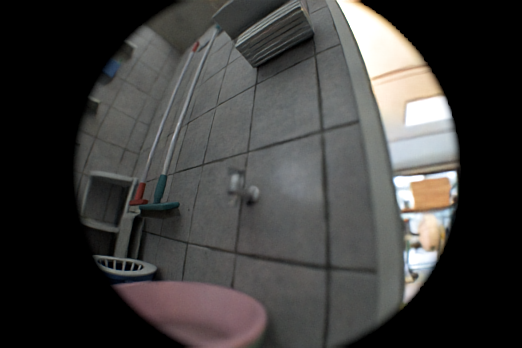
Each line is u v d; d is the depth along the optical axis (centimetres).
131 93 116.1
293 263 29.3
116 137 105.5
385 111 247.4
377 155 26.5
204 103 74.7
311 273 26.8
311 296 25.5
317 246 27.8
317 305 24.5
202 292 32.6
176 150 75.6
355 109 31.8
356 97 32.0
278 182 36.8
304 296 26.1
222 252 39.6
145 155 105.8
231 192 34.3
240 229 38.7
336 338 20.9
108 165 99.6
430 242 133.9
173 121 93.0
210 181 51.7
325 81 38.4
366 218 25.0
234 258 37.0
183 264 46.7
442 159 367.8
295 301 26.6
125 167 108.6
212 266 39.9
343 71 36.3
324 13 47.8
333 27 43.1
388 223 22.6
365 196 26.1
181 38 146.3
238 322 26.6
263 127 45.7
